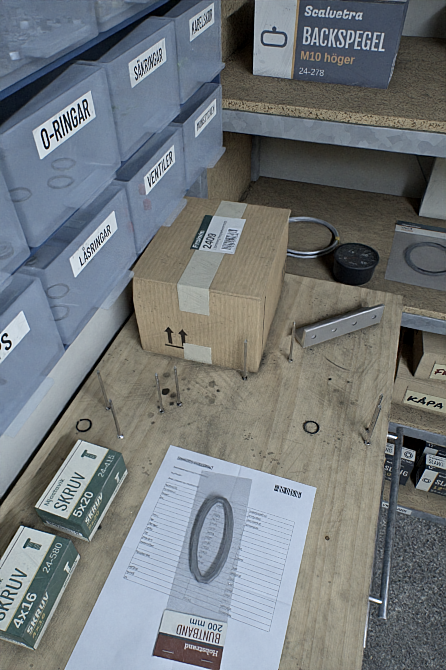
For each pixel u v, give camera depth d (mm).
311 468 676
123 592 569
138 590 570
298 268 1087
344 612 552
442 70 904
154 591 569
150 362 817
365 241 1155
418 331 1229
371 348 832
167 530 618
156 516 631
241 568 585
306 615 550
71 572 581
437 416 1240
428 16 1043
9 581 532
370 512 631
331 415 737
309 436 712
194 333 771
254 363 781
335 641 532
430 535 1533
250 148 1294
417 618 1374
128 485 662
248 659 521
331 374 793
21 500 650
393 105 796
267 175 1402
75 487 607
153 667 518
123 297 890
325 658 522
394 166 1273
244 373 779
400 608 1391
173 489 656
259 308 698
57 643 535
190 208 853
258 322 717
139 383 786
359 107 793
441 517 1466
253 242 778
